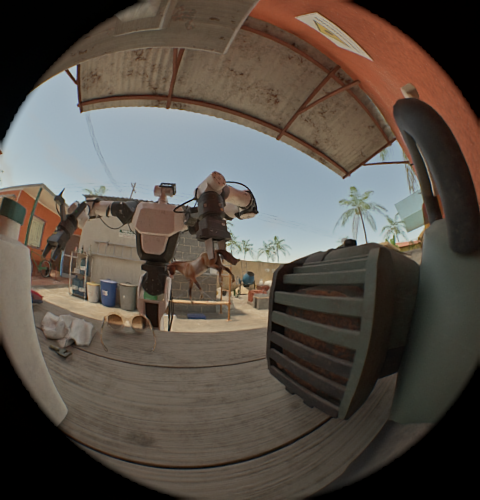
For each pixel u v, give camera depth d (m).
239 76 0.758
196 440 0.060
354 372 0.056
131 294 2.772
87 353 0.134
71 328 0.139
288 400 0.143
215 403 0.137
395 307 0.083
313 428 0.075
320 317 0.111
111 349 0.195
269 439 0.069
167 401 0.118
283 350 0.143
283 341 0.128
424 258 0.068
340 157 1.557
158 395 0.125
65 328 0.132
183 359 0.257
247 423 0.099
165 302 0.670
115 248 3.102
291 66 0.624
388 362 0.073
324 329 0.091
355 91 0.680
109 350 0.187
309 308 0.111
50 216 2.362
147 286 0.665
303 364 0.112
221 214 0.487
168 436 0.054
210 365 0.251
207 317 3.357
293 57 0.537
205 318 3.205
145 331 0.356
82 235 2.650
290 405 0.130
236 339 0.413
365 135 1.141
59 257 4.010
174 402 0.121
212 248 0.433
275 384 0.191
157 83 0.673
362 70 0.210
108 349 0.189
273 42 0.419
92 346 0.165
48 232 2.341
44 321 0.096
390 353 0.075
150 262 0.687
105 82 0.395
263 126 1.274
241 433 0.081
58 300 1.352
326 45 0.207
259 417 0.111
